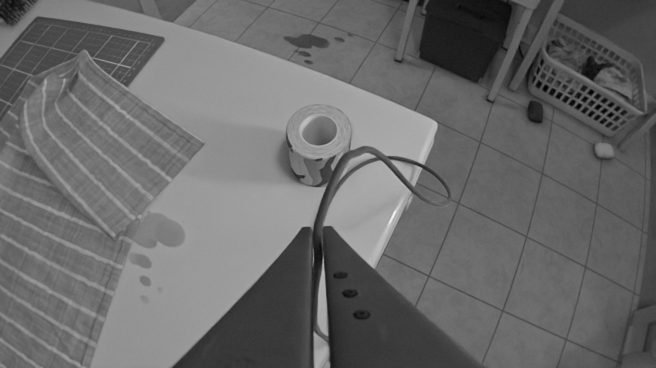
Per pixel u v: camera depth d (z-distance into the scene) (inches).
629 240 49.25
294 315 3.44
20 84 15.89
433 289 48.44
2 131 14.51
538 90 60.26
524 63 56.26
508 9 56.19
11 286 11.26
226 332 3.18
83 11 18.30
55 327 10.77
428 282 48.89
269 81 14.98
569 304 45.91
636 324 41.76
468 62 60.32
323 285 11.47
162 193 12.98
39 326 10.76
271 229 12.30
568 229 50.94
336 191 12.69
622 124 55.45
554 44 60.33
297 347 2.98
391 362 2.71
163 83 15.23
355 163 13.25
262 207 12.65
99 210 12.37
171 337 10.81
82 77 15.55
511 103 61.45
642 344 38.01
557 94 59.43
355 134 13.77
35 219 12.58
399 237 51.81
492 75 64.31
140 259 11.90
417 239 51.58
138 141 13.93
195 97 14.79
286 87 14.81
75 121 14.40
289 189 12.90
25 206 12.85
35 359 10.21
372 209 12.50
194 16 73.53
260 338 3.10
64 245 12.11
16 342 10.43
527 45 68.15
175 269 11.78
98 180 12.96
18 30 18.41
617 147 57.14
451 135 58.73
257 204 12.70
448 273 49.28
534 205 52.98
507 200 53.54
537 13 62.07
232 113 14.36
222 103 14.59
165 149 13.71
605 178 54.45
